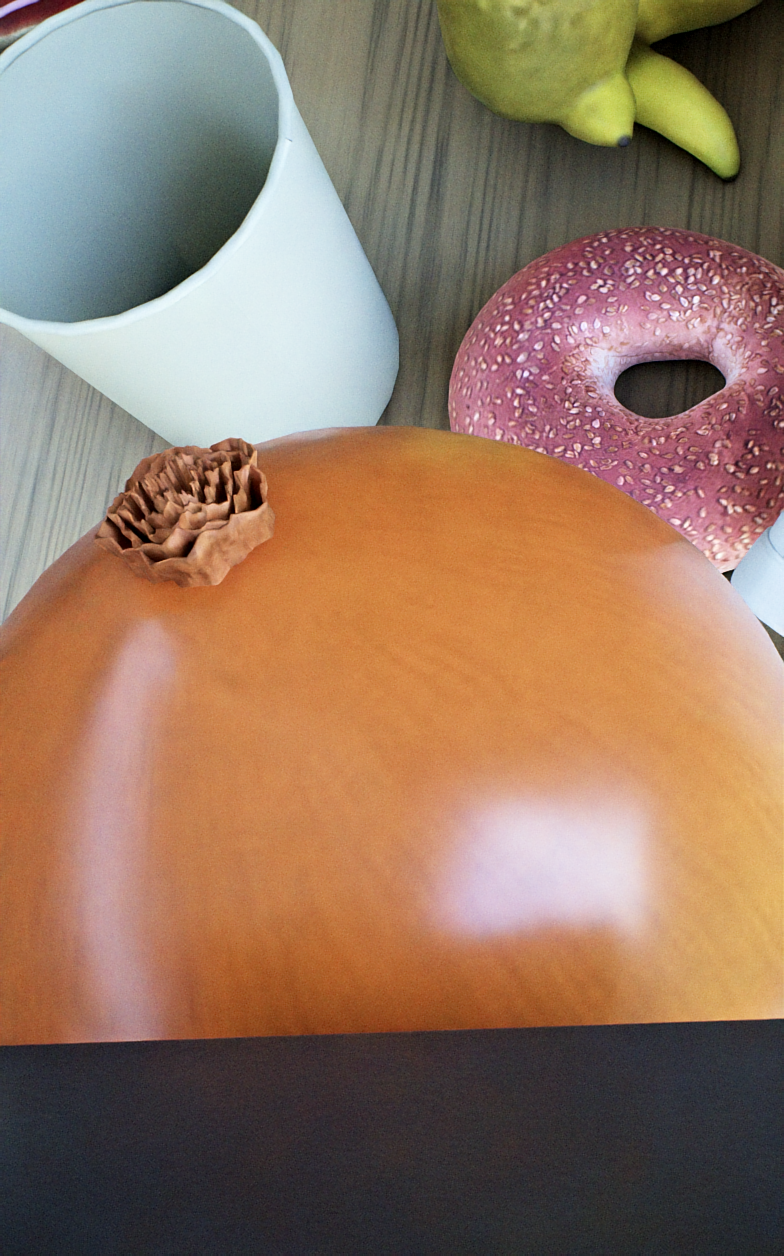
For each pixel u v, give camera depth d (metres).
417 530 0.103
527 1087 0.067
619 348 0.333
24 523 0.388
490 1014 0.092
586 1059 0.070
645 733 0.099
